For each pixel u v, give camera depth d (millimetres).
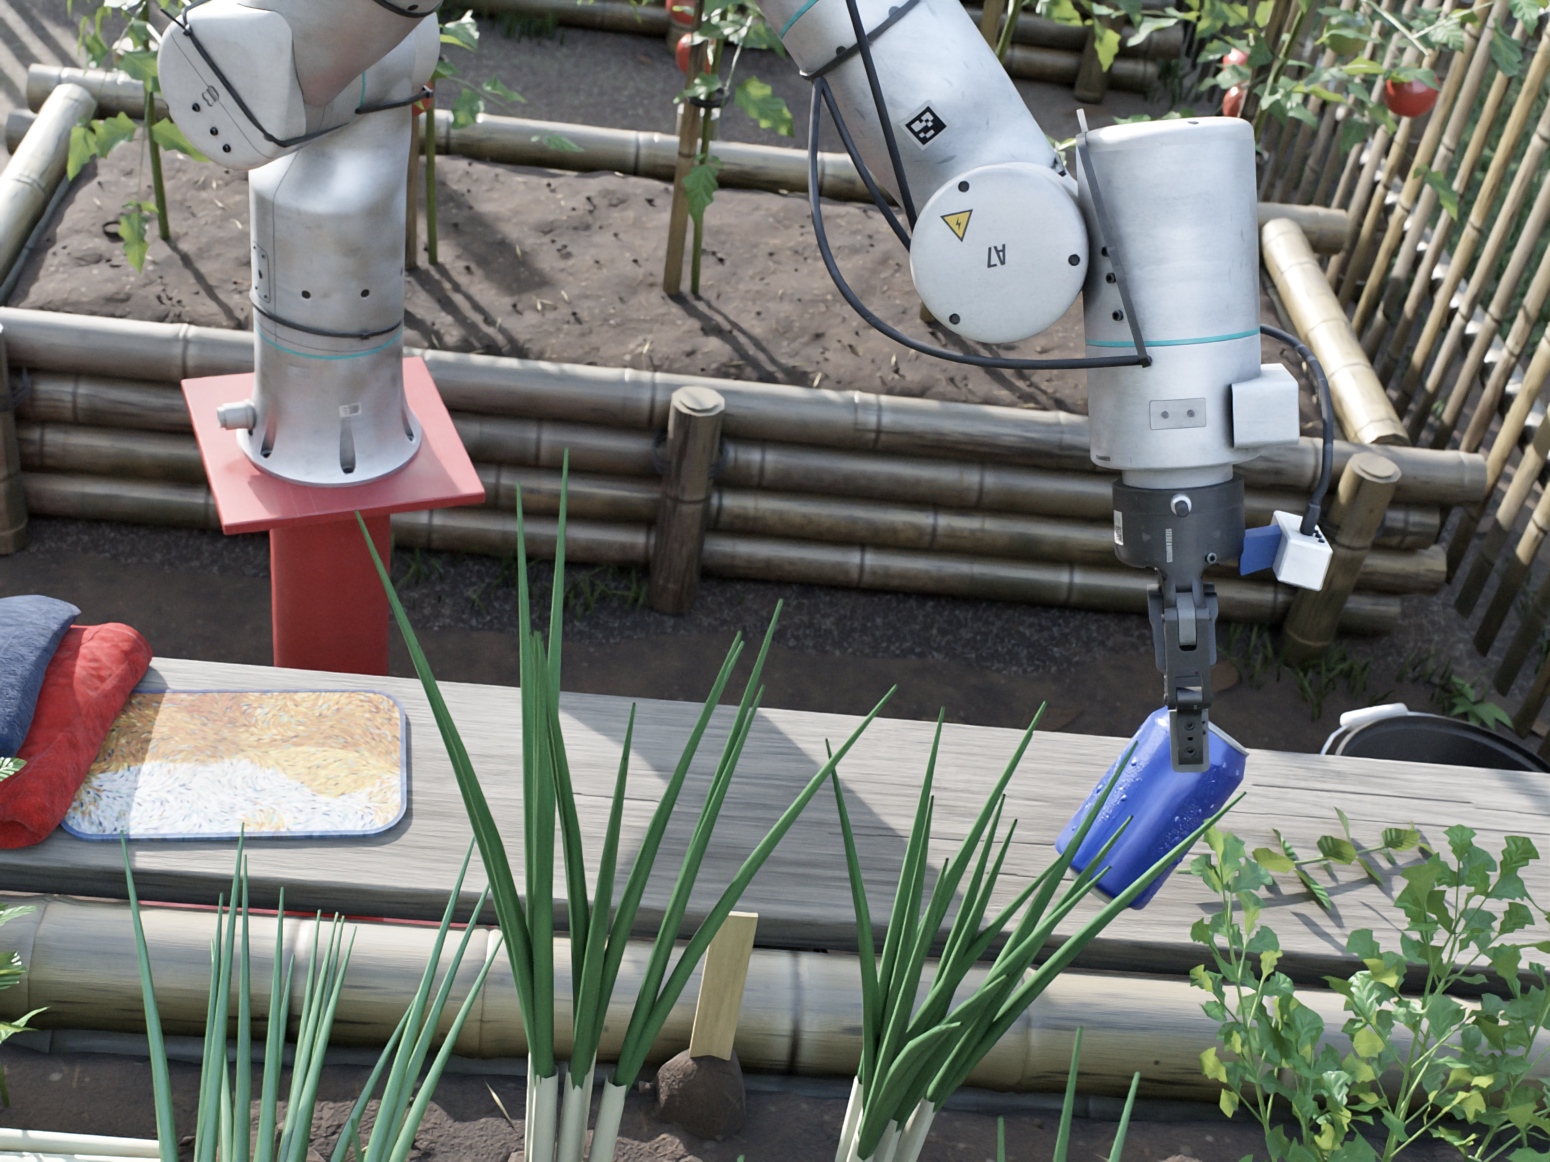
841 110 1174
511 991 1134
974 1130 1136
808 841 1247
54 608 1280
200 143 1402
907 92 1143
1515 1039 1014
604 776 1270
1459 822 1344
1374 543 2677
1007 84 1171
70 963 1110
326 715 1276
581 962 926
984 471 2601
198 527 2622
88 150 2249
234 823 1191
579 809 1243
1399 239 3174
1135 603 2729
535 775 836
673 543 2558
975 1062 977
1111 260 1041
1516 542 3056
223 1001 986
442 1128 1087
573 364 2593
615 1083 965
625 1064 954
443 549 2654
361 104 1437
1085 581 2713
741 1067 1165
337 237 1500
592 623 2605
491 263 2774
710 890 1203
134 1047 1162
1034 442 2556
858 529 2638
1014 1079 1167
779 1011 1149
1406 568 2706
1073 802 1309
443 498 1639
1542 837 1343
